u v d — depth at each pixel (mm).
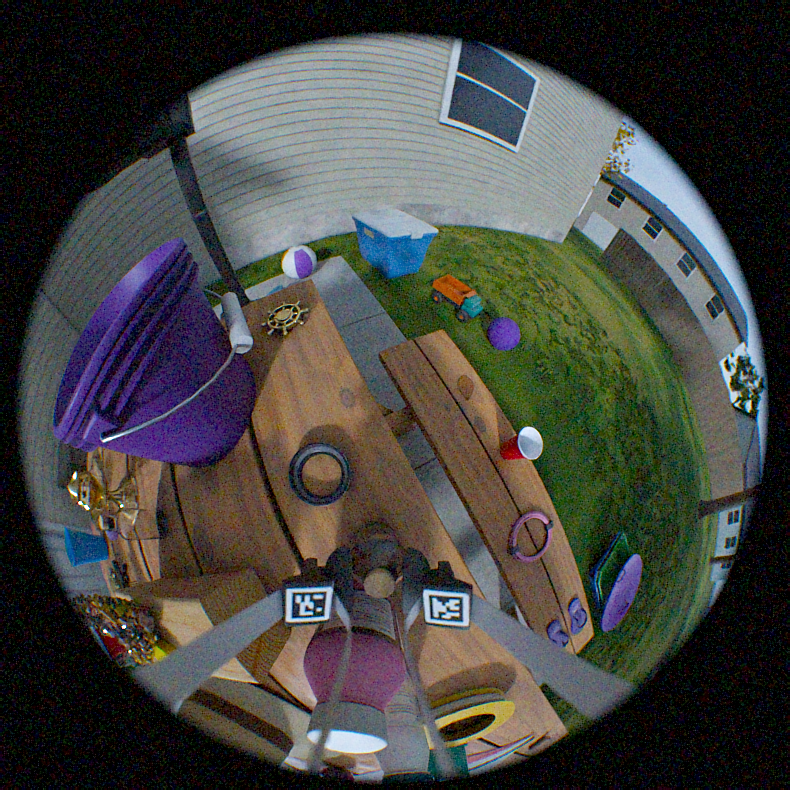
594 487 914
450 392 583
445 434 531
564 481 927
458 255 1707
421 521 180
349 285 1362
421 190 1524
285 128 451
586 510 856
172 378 89
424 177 1361
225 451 178
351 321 1218
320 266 1460
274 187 948
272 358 235
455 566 163
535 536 433
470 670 103
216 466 179
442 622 53
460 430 538
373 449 204
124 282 65
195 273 89
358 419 214
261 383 221
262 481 183
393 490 190
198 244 968
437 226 2032
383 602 123
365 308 1271
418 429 991
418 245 1202
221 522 157
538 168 1189
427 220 1958
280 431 202
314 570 70
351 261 1504
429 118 636
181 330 87
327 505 180
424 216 1888
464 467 502
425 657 116
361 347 1146
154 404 79
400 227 1077
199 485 167
